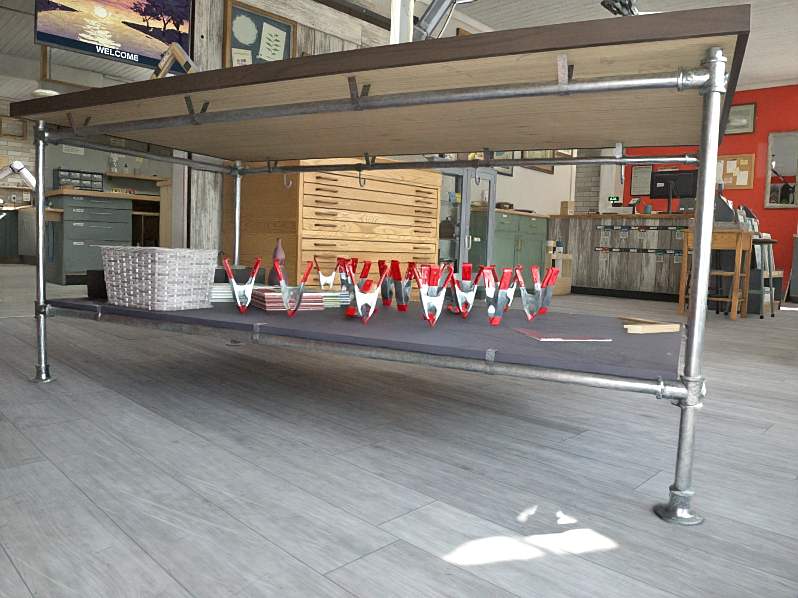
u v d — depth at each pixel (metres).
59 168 5.773
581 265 6.805
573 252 6.863
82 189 5.511
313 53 4.393
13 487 1.042
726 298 4.627
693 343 1.001
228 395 1.764
